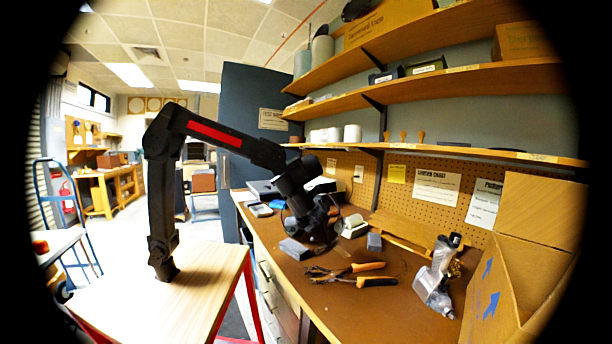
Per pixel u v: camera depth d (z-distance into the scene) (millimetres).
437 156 607
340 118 1115
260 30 1391
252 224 657
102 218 1561
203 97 3583
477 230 436
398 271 386
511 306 80
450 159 531
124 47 1067
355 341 201
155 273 268
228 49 1700
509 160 290
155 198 253
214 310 245
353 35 628
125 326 137
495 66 226
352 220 609
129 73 1655
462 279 305
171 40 1263
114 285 203
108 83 1706
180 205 2086
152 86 2372
